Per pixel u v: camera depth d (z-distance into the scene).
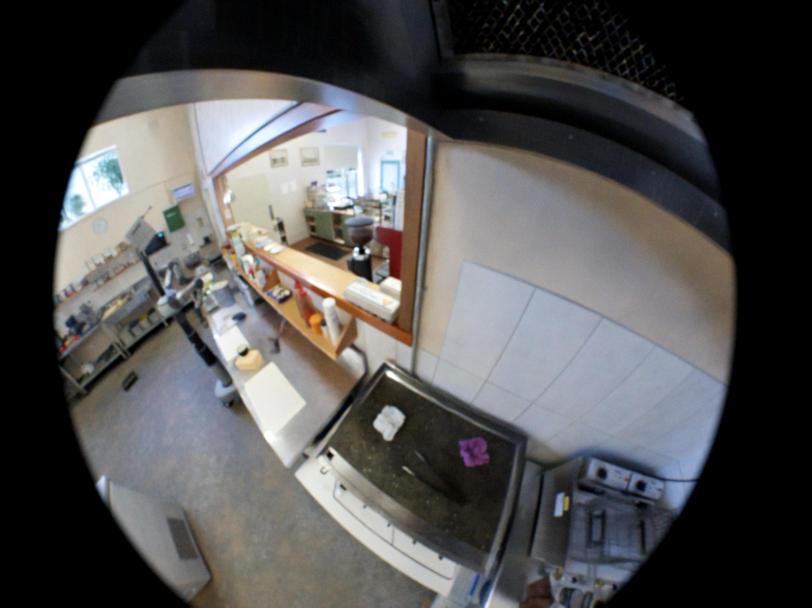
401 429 0.744
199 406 1.480
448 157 0.392
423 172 0.431
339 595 0.579
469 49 0.166
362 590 0.627
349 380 1.102
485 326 0.553
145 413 1.121
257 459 1.262
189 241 2.675
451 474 0.594
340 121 0.588
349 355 1.153
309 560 0.742
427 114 0.219
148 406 1.203
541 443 0.627
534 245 0.375
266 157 3.648
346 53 0.122
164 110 1.283
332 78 0.096
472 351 0.629
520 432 0.674
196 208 2.663
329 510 0.641
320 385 1.060
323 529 0.944
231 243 2.188
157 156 1.558
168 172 1.872
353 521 0.616
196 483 0.891
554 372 0.467
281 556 0.713
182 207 2.381
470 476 0.580
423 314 0.691
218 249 2.329
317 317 0.991
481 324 0.558
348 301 0.876
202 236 2.975
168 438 1.066
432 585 0.396
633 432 0.322
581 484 0.399
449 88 0.266
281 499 1.056
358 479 0.590
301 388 1.030
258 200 2.804
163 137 1.507
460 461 0.630
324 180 5.508
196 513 0.700
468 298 0.544
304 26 0.078
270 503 1.007
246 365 1.053
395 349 0.896
